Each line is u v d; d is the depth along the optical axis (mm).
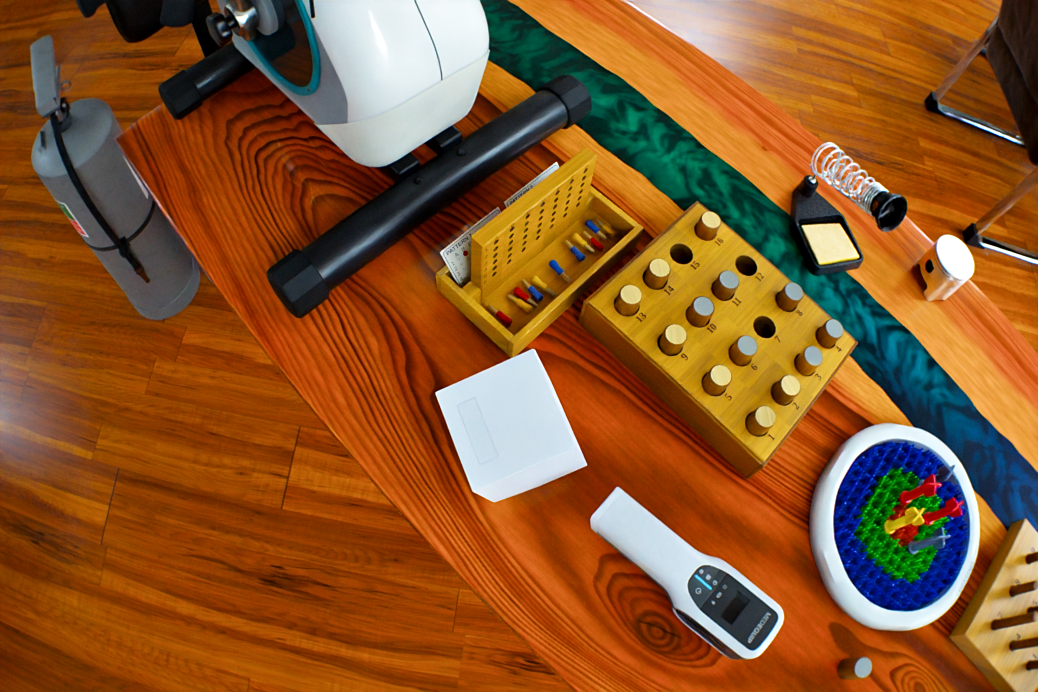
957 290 846
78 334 1541
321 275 729
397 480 695
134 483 1397
